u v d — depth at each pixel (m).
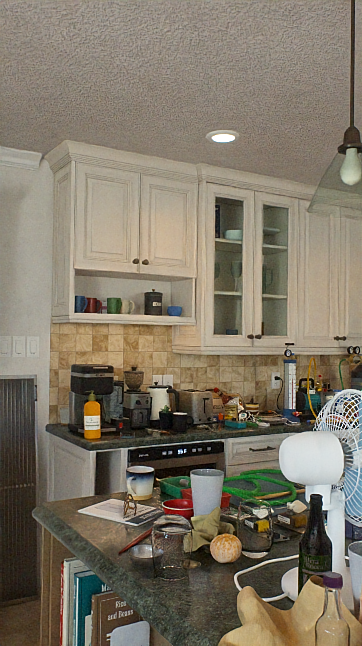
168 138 2.978
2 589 3.038
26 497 3.154
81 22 1.894
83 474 2.863
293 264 3.815
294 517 1.524
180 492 1.802
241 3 1.773
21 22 1.899
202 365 3.846
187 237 3.459
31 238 3.279
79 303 3.177
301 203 3.856
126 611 1.623
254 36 1.965
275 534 1.440
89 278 3.434
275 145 3.061
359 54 2.078
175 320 3.407
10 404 3.171
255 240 3.655
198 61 2.148
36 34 1.973
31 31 1.954
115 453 2.939
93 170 3.157
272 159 3.299
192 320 3.467
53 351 3.329
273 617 0.986
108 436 2.924
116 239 3.220
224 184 3.527
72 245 3.088
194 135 2.929
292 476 1.106
